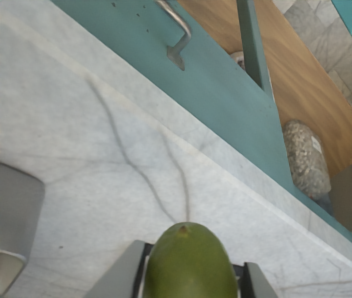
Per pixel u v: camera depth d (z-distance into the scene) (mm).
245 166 303
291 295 443
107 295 129
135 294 143
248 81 440
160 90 252
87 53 207
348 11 362
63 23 203
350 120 1250
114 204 280
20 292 360
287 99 1153
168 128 238
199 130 269
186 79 312
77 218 287
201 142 264
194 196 284
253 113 403
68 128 223
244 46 635
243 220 316
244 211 306
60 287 362
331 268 403
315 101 1172
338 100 1181
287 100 1156
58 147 233
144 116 226
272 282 411
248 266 177
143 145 240
